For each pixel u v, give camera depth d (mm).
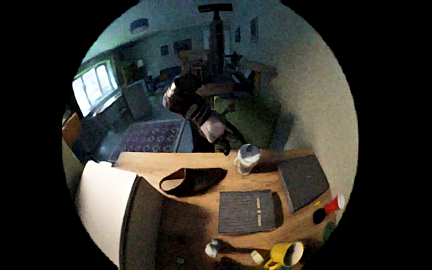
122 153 524
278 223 253
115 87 2341
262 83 1176
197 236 260
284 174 360
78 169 186
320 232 141
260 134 635
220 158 477
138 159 490
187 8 1013
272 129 609
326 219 164
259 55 1058
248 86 1286
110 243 81
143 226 196
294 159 401
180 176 392
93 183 182
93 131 1623
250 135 645
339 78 139
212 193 368
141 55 2739
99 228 94
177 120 2050
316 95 372
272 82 922
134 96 1898
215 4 316
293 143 690
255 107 527
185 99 236
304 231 189
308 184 300
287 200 300
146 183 258
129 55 2464
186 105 253
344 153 187
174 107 245
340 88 158
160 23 1457
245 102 519
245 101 517
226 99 523
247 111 544
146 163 472
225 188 379
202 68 401
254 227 237
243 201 302
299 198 274
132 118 2323
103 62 1429
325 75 241
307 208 250
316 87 353
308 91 440
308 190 282
